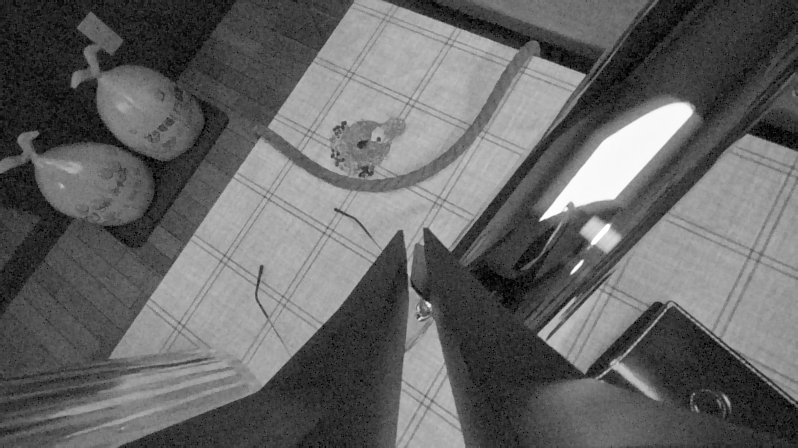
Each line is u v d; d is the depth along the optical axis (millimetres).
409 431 274
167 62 1403
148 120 1148
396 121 329
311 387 56
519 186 110
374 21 369
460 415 78
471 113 326
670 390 230
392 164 328
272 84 1376
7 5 968
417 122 333
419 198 316
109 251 1331
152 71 1169
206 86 1432
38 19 1033
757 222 264
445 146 323
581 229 99
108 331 1254
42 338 1295
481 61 336
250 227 339
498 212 112
